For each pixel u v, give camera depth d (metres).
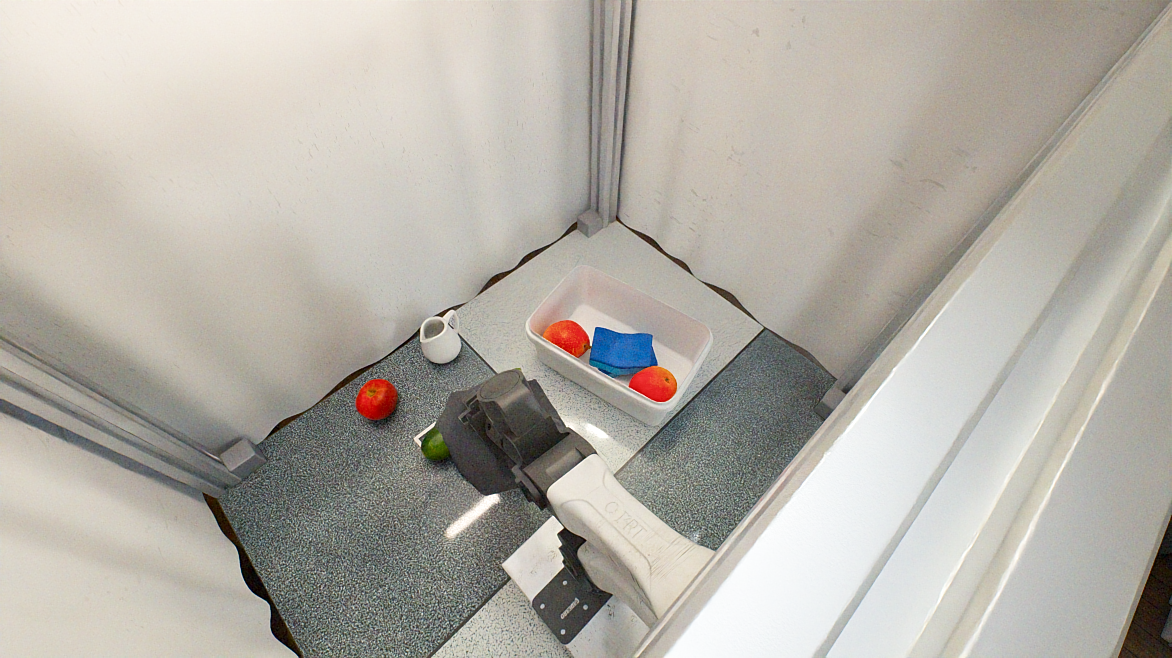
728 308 0.957
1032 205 0.104
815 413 0.838
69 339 0.529
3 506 0.412
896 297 0.698
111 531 0.511
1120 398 0.080
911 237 0.641
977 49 0.483
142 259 0.533
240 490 0.760
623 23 0.745
